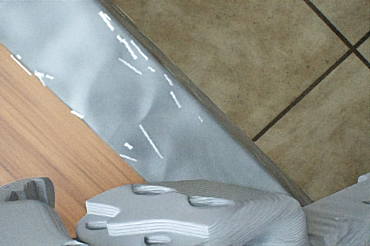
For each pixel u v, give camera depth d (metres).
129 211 0.110
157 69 0.277
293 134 1.180
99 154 0.287
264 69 1.157
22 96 0.283
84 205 0.293
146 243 0.106
